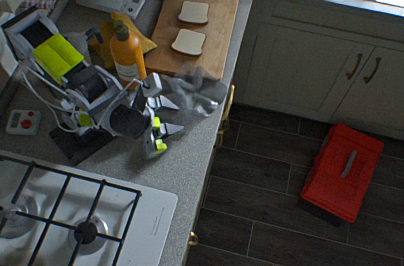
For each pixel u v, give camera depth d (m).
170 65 1.187
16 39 0.768
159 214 0.986
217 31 1.255
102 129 0.815
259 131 2.137
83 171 1.035
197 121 1.119
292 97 1.935
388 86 1.697
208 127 1.111
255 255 1.829
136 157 1.063
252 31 1.608
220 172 2.020
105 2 1.295
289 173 2.026
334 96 1.834
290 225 1.898
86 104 0.748
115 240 0.911
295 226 1.897
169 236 0.965
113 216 0.981
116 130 0.777
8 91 1.114
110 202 0.997
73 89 0.764
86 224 0.934
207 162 1.060
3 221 0.926
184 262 1.575
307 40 1.574
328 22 1.480
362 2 1.354
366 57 1.573
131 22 1.252
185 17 1.264
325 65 1.683
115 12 1.234
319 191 1.744
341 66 1.664
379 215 1.931
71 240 0.948
